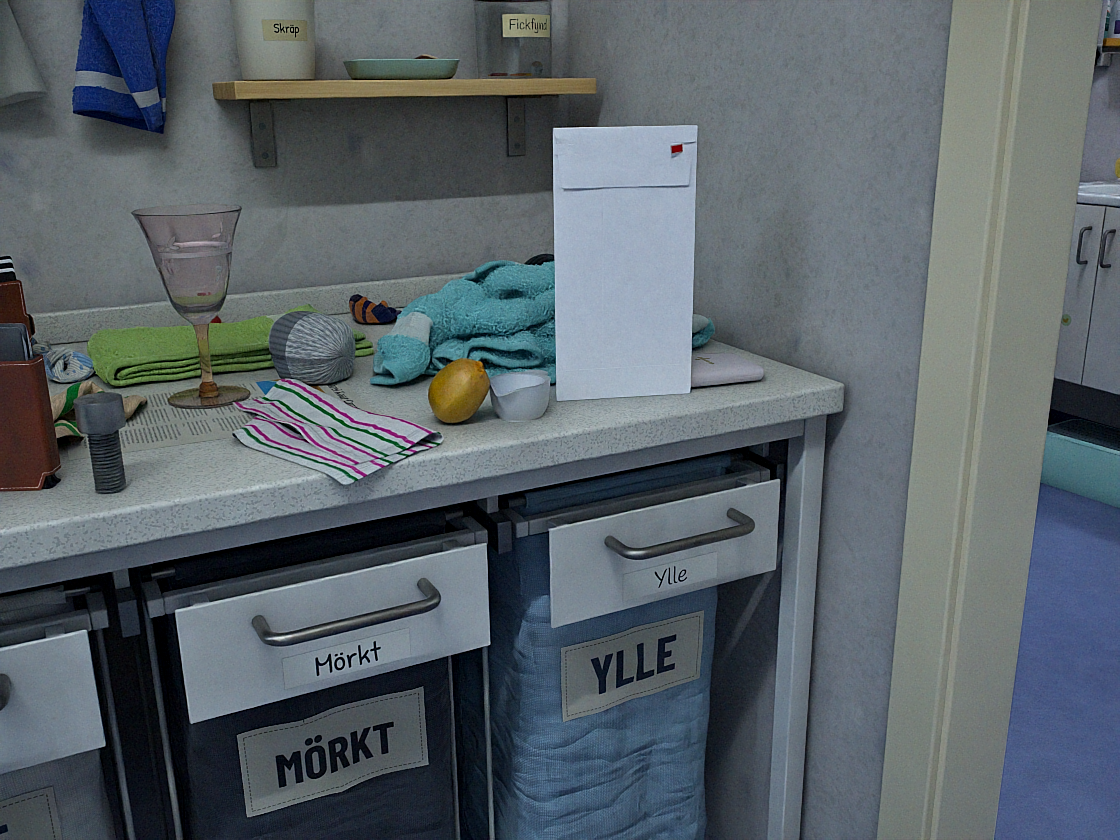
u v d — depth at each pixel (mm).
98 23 1072
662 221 884
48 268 1145
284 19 1092
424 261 1342
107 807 891
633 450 870
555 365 1004
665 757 1096
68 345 1145
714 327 1101
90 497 711
